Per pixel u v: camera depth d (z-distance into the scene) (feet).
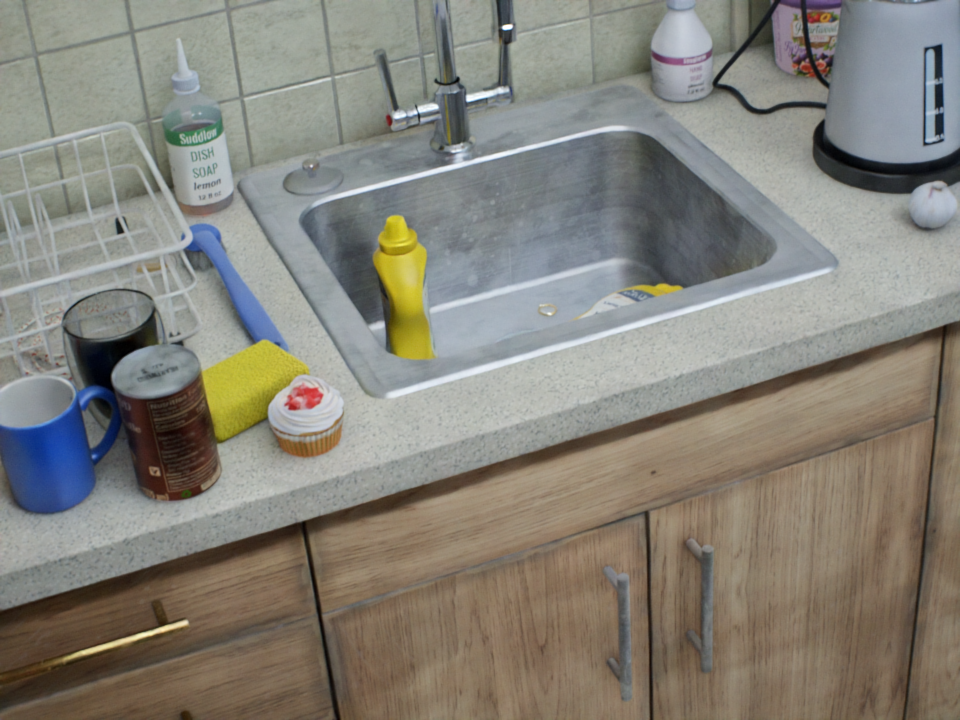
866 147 5.956
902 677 6.594
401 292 5.941
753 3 6.969
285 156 6.540
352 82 6.486
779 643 6.197
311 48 6.350
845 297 5.453
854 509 5.977
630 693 5.811
